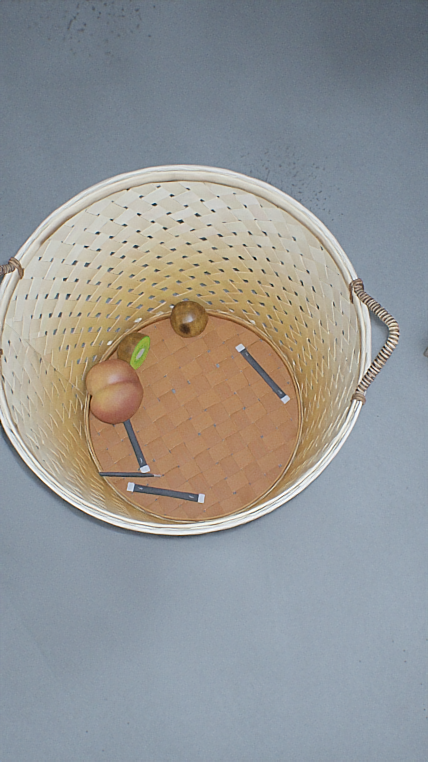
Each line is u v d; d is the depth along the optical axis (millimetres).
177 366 1373
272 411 1352
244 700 1252
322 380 1212
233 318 1372
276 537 1307
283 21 1523
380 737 1236
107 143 1472
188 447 1341
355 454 1335
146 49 1515
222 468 1332
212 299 1348
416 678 1255
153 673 1263
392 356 1372
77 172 1460
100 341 1330
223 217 1139
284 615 1279
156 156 1465
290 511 1316
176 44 1516
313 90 1489
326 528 1309
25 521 1320
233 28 1522
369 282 1403
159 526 951
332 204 1437
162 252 1223
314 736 1238
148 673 1263
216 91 1492
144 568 1300
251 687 1256
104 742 1242
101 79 1502
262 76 1498
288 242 1116
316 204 1438
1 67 1512
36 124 1483
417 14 1522
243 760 1232
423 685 1252
